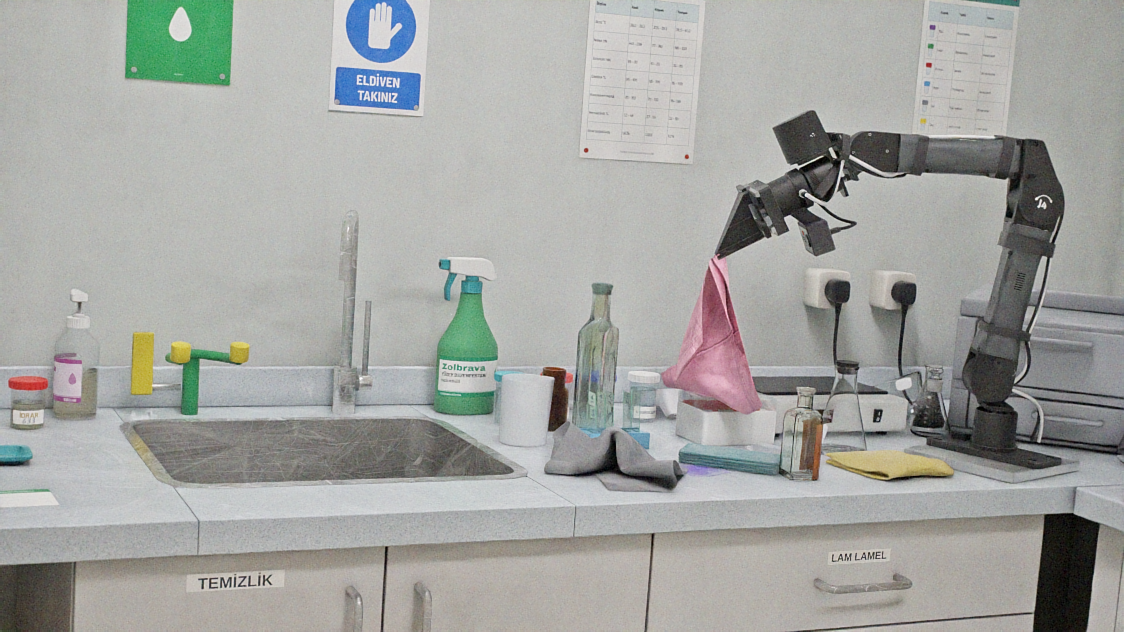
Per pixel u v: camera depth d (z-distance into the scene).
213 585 1.745
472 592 1.877
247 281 2.351
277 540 1.737
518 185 2.507
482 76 2.455
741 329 2.715
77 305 2.167
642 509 1.921
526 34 2.475
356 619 1.778
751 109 2.660
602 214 2.575
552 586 1.920
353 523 1.770
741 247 2.272
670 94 2.592
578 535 1.890
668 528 1.941
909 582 2.097
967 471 2.233
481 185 2.481
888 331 2.843
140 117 2.253
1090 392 2.453
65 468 1.888
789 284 2.742
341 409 2.344
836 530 2.082
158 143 2.268
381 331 2.448
